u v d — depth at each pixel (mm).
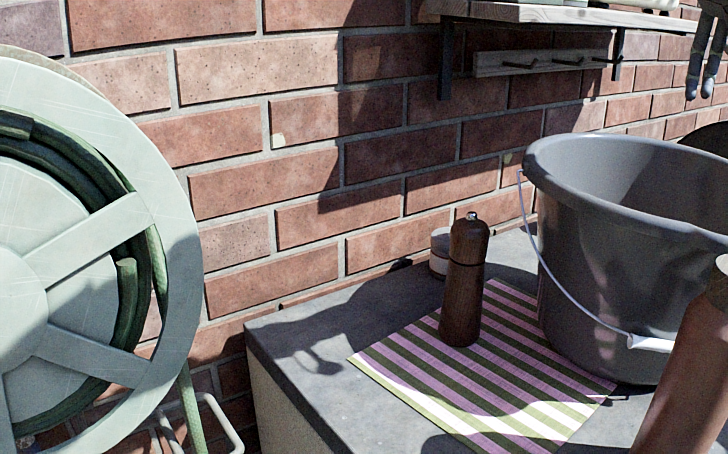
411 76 768
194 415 545
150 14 535
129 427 452
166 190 396
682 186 696
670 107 1266
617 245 500
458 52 794
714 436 394
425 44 754
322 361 656
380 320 736
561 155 704
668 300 496
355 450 525
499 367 637
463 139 869
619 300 526
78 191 382
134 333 447
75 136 386
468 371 632
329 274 815
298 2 626
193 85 595
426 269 863
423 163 838
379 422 561
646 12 902
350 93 717
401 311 755
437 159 852
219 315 731
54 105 327
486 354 661
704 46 516
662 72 1185
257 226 713
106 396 673
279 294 776
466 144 877
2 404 374
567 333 605
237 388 794
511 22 623
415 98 782
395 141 790
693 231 433
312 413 589
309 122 699
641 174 726
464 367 639
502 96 885
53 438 646
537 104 944
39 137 352
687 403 388
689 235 435
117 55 537
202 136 624
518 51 820
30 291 359
